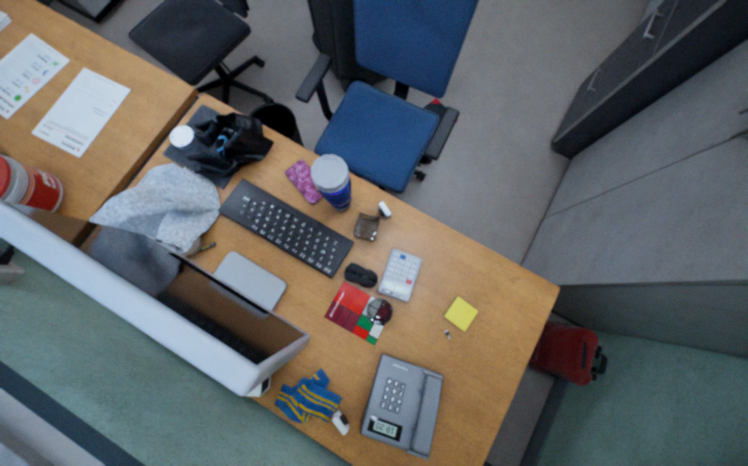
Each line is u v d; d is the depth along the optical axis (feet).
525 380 4.921
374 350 2.724
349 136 4.171
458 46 3.180
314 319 2.779
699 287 2.163
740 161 2.294
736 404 2.679
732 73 2.862
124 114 3.219
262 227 2.907
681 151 2.948
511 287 2.847
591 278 3.204
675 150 3.036
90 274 1.400
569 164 5.729
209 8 4.599
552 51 6.263
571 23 6.413
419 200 5.567
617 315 3.579
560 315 5.024
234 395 2.698
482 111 5.962
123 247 1.849
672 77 3.636
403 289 2.780
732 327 2.423
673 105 3.469
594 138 5.023
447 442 2.570
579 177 4.794
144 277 1.584
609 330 4.307
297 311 2.794
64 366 1.960
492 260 2.901
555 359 4.147
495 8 6.489
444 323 2.776
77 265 1.408
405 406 2.482
